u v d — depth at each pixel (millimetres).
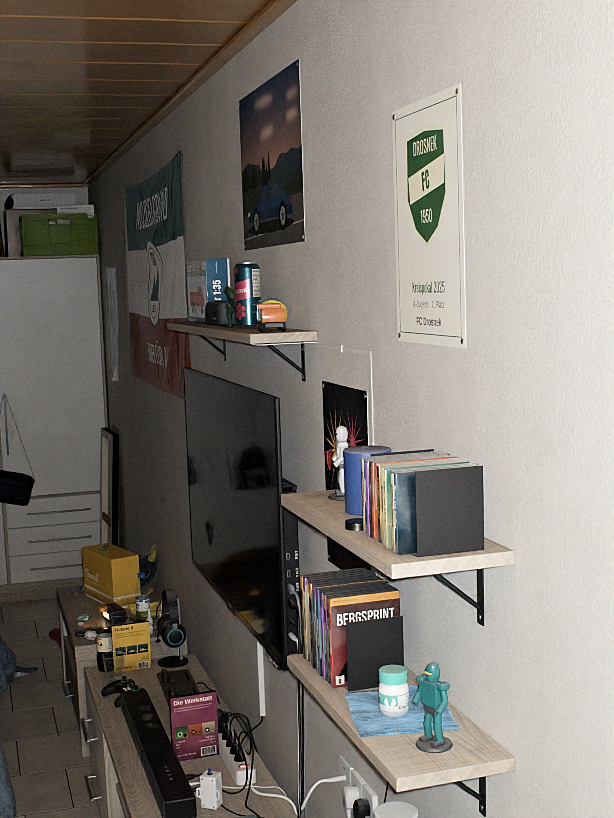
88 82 3576
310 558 2731
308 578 2156
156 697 3630
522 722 1684
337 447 2102
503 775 1759
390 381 2130
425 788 2088
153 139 4530
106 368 6627
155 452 5003
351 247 2294
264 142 2884
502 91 1615
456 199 1788
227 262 3210
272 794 2872
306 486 2724
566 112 1448
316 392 2594
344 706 1947
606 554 1426
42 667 5434
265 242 2939
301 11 2514
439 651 1982
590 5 1374
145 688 3715
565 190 1465
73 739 4543
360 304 2264
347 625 2003
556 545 1551
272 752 3243
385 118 2065
